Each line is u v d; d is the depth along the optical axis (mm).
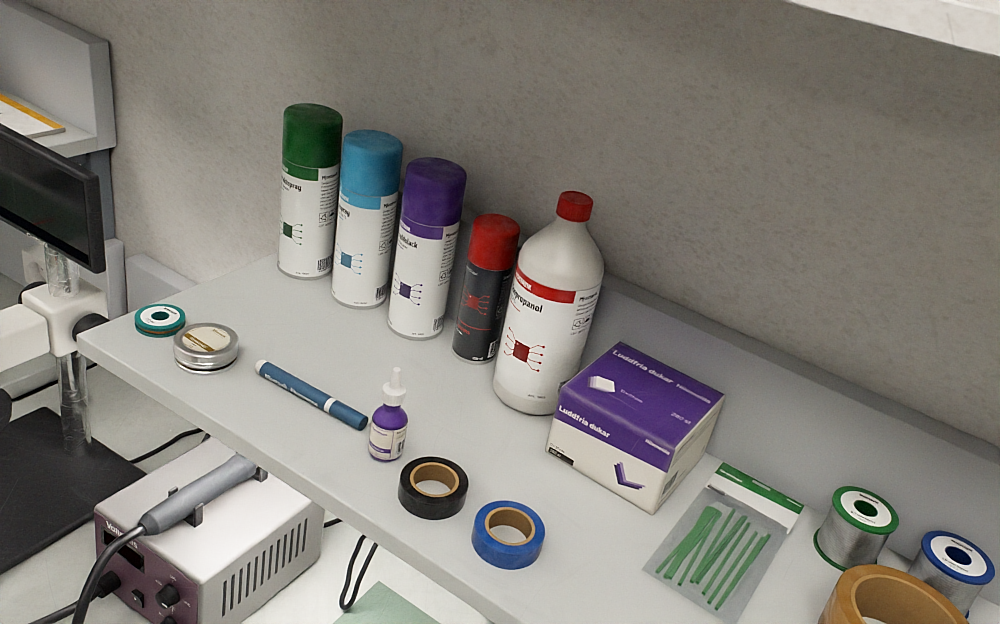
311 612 1115
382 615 1126
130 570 1037
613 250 956
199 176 1279
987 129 734
